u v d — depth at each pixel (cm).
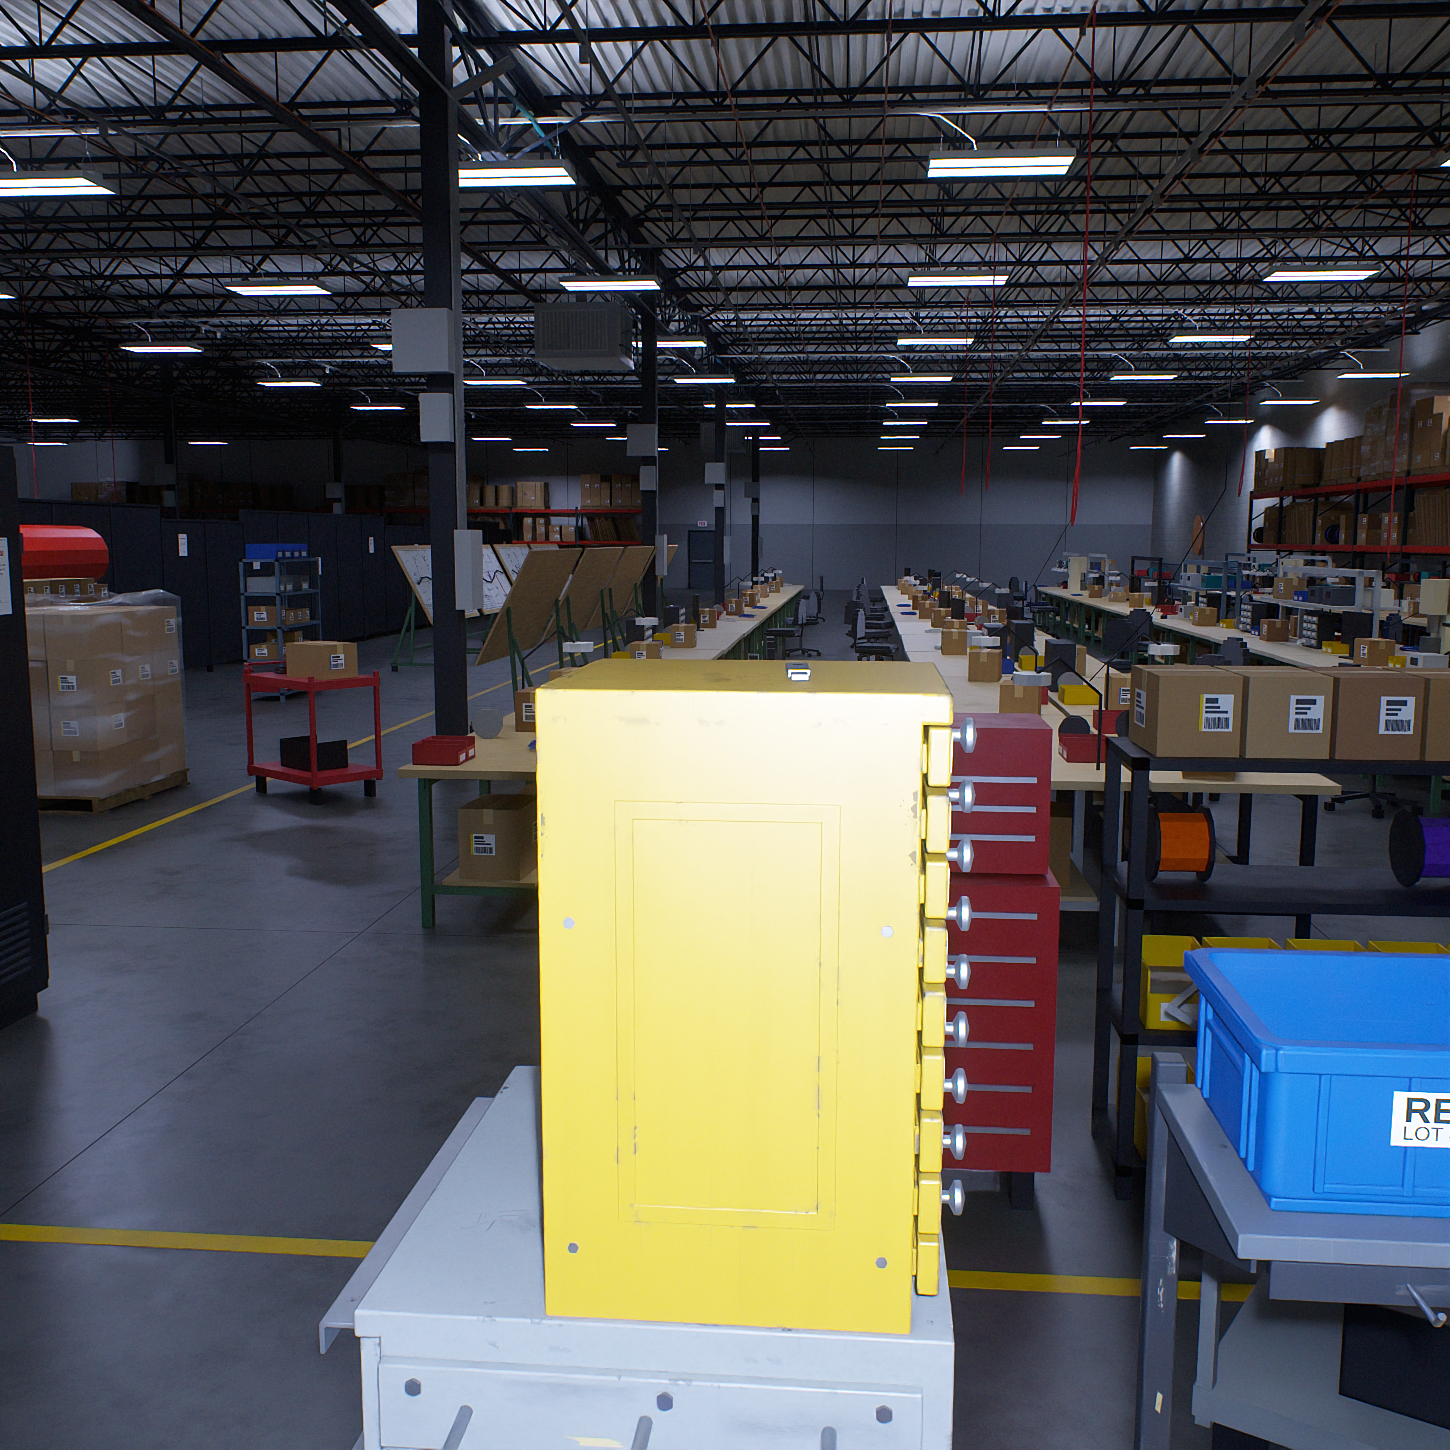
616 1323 93.3
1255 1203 110.4
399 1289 97.5
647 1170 92.0
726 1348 92.7
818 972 89.2
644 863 89.3
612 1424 92.9
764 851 88.5
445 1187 112.8
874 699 86.6
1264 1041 106.6
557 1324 93.6
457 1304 95.6
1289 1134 107.3
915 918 88.2
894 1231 91.1
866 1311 92.0
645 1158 91.9
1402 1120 105.7
